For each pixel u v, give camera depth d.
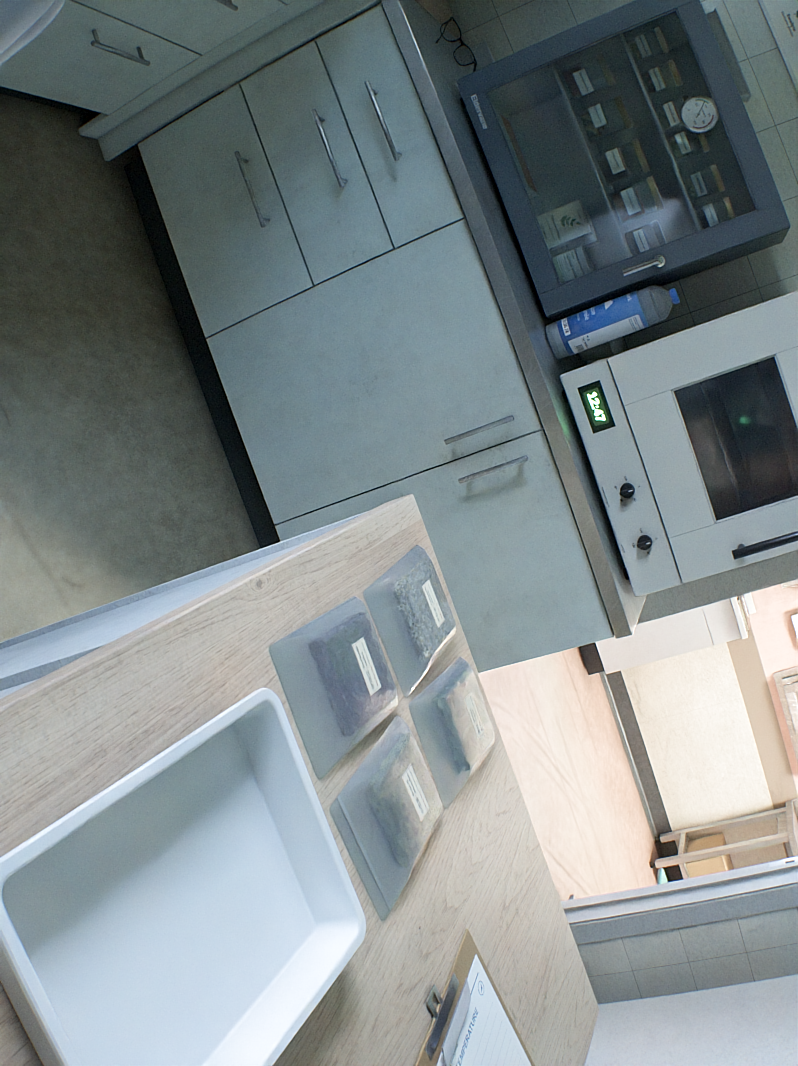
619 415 2.041
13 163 1.920
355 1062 0.674
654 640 4.784
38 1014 0.400
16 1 0.419
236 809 0.645
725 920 2.812
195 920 0.570
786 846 5.116
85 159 2.178
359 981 0.716
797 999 2.508
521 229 2.117
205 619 0.684
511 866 1.064
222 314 2.244
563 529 2.074
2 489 1.666
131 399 2.107
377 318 2.112
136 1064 0.484
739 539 2.004
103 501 1.922
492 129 2.084
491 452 2.092
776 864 2.845
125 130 2.216
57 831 0.449
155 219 2.328
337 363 2.170
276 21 1.989
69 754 0.523
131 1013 0.495
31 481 1.742
